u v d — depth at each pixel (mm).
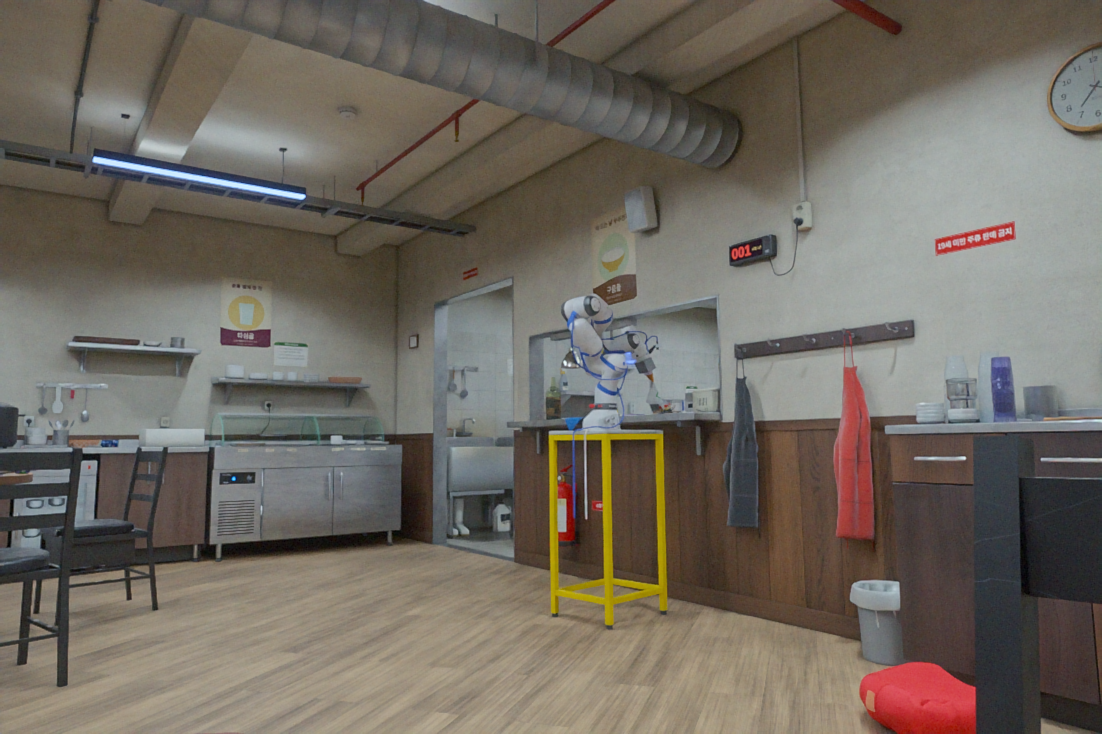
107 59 3802
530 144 4532
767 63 3790
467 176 5063
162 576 4971
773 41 3694
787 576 3525
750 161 3844
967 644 2431
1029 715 371
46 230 5725
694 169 4165
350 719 2345
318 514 5997
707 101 4113
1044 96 2741
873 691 2210
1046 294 2699
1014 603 379
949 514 2501
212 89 3793
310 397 6771
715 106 4063
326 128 4655
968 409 2543
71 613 3887
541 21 3499
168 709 2450
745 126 3884
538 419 5390
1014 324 2781
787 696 2515
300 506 5922
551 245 5255
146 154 4626
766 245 3675
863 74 3346
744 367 3801
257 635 3397
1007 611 381
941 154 3039
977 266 2900
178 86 3758
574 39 3657
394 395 7242
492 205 5953
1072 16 2682
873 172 3280
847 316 3344
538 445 5194
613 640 3249
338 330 6981
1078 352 2608
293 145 4914
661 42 3525
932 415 2659
